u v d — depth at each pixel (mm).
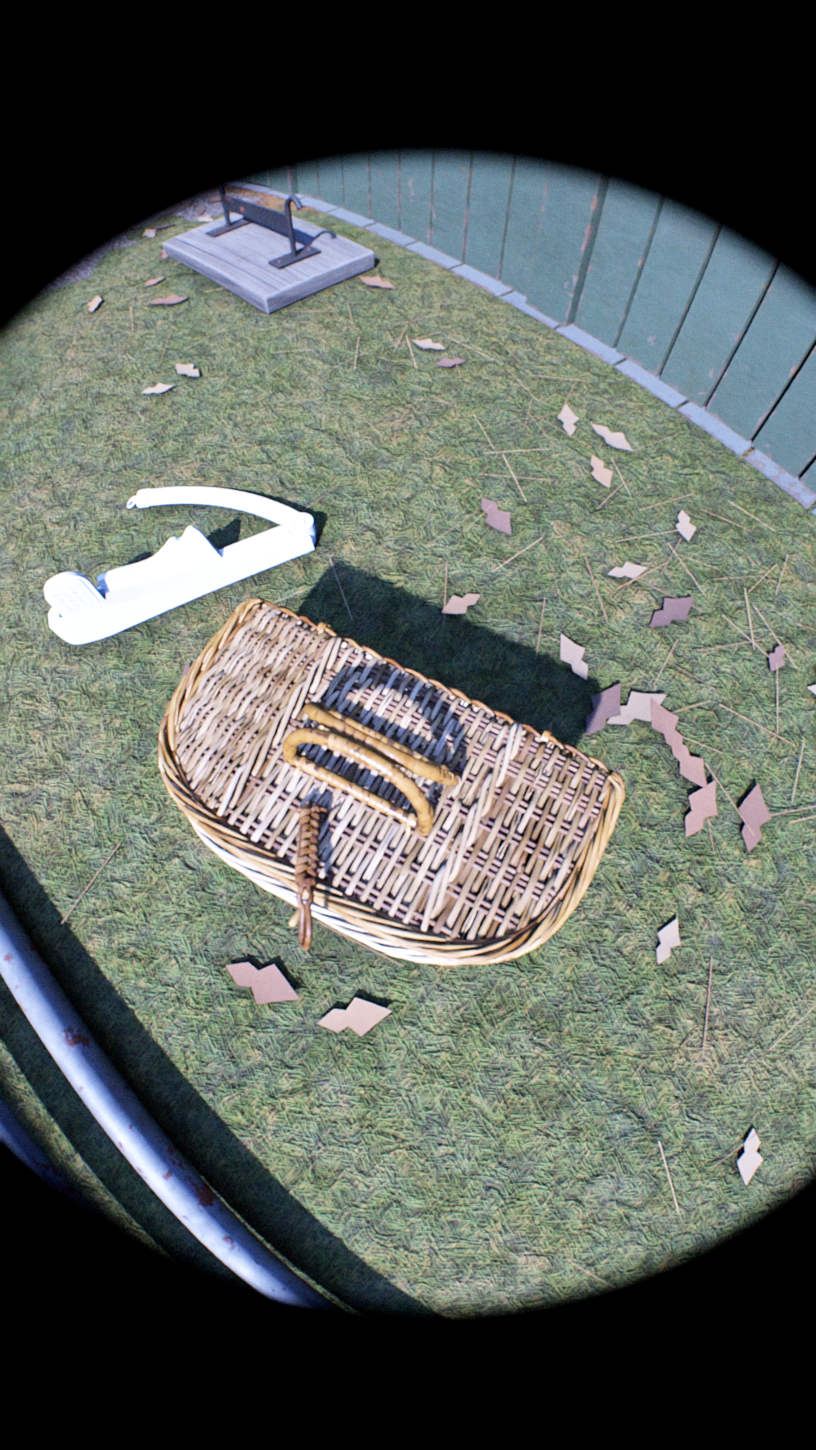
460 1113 479
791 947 537
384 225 992
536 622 661
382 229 987
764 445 772
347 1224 439
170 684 618
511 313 883
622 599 677
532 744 447
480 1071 492
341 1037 499
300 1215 440
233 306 876
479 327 864
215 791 417
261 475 730
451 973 523
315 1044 496
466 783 430
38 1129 448
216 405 779
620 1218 445
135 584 619
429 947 380
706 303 677
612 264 736
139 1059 483
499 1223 443
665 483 750
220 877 547
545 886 399
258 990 505
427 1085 487
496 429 774
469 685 629
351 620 654
